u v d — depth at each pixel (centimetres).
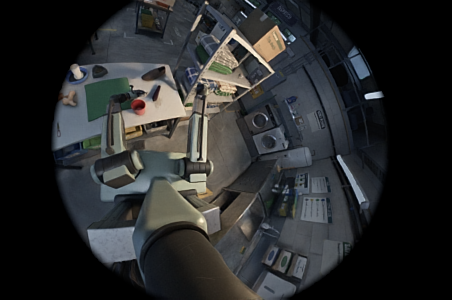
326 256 38.4
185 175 38.3
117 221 15.5
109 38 88.1
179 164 39.2
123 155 24.7
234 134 262.0
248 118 256.6
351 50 103.0
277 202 150.3
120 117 33.2
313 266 37.8
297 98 192.9
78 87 29.6
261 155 299.9
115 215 18.1
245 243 88.6
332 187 105.4
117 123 30.2
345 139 136.1
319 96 152.1
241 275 58.9
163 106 74.5
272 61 196.8
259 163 240.7
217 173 195.6
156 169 44.2
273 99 238.0
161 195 14.5
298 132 199.4
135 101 53.3
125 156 24.9
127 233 14.1
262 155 294.5
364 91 101.5
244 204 114.1
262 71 227.0
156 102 71.0
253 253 81.3
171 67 182.7
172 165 50.1
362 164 89.6
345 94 120.8
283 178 193.5
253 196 121.7
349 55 126.2
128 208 27.1
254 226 115.0
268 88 226.9
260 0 265.3
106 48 87.3
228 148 233.9
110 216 16.9
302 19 200.7
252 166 242.7
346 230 44.9
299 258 49.7
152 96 69.4
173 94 83.1
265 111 215.7
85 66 31.4
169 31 201.5
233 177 220.7
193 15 350.9
